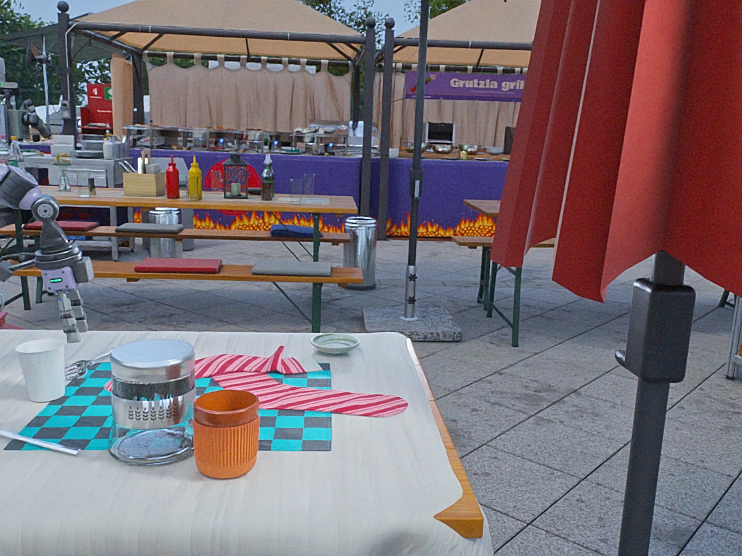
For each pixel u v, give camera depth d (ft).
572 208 3.220
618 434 9.684
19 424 3.329
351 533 2.566
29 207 3.641
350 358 4.407
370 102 24.459
